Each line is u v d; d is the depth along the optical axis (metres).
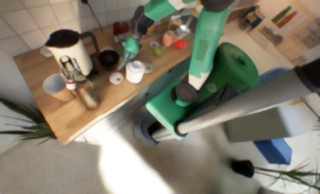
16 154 0.925
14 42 0.453
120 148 1.265
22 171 0.890
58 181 0.952
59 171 0.988
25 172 0.894
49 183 0.922
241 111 0.240
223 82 1.301
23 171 0.892
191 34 1.380
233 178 1.493
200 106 0.534
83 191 0.982
